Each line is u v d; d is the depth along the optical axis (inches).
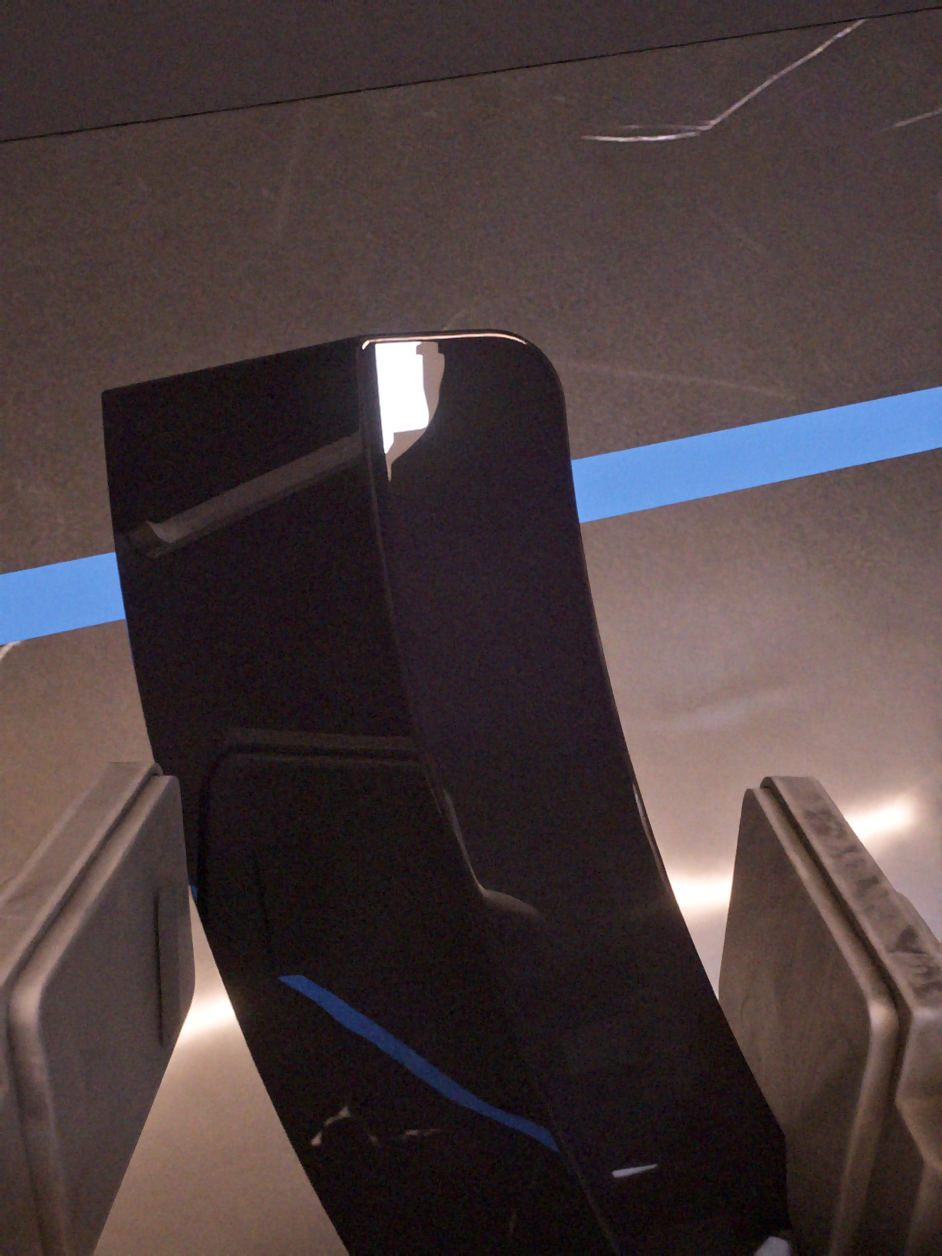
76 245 14.97
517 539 3.49
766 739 12.49
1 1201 2.83
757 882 4.04
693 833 11.98
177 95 15.75
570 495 3.56
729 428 14.29
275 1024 4.32
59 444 13.62
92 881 3.38
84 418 13.80
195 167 15.70
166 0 14.40
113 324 14.44
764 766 12.36
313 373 3.50
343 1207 4.42
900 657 13.03
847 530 13.74
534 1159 3.52
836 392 14.64
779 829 3.85
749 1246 3.53
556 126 16.45
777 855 3.80
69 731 12.07
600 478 13.85
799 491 13.94
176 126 16.01
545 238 15.50
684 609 13.14
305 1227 10.19
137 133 15.91
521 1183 3.61
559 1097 3.40
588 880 3.51
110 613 12.69
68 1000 3.08
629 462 13.97
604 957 3.50
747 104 16.88
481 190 15.82
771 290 15.33
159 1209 10.19
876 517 13.84
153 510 4.23
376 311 14.78
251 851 4.13
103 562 12.96
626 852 3.56
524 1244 3.72
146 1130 10.46
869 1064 2.93
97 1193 3.38
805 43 17.55
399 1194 4.11
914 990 2.90
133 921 3.68
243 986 4.40
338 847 3.76
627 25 16.73
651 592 13.21
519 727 3.47
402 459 3.37
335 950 3.91
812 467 14.10
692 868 11.82
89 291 14.65
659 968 3.56
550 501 3.54
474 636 3.43
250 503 3.79
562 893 3.47
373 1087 3.99
